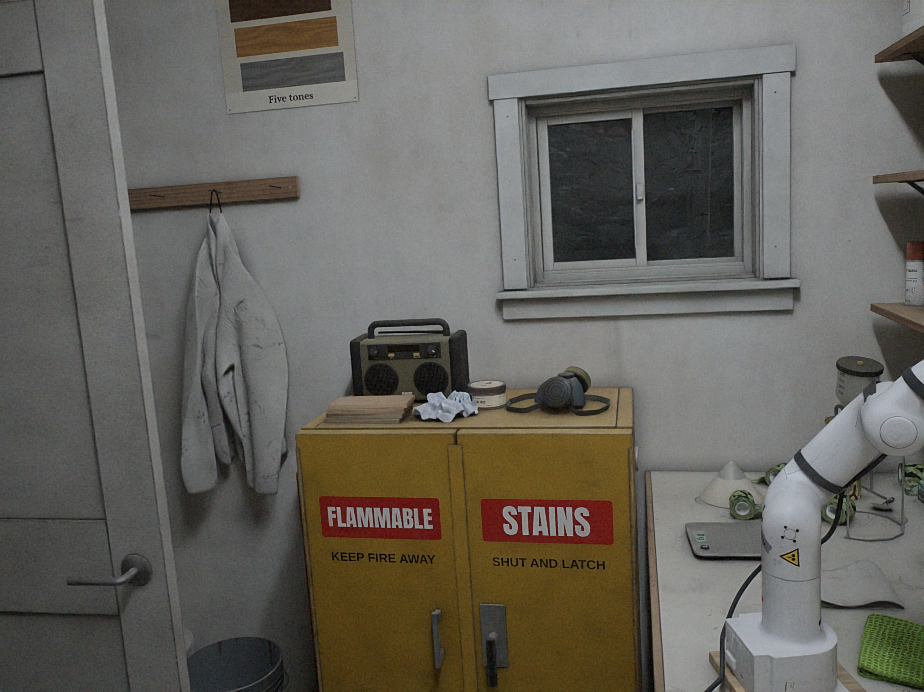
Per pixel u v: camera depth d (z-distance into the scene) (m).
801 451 1.218
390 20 2.138
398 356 2.089
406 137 2.181
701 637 1.332
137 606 1.570
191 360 2.220
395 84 2.163
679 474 2.137
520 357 2.215
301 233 2.291
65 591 1.594
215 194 2.306
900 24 1.886
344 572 1.932
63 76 1.415
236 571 2.525
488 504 1.824
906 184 1.940
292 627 2.515
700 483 2.059
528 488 1.798
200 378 2.296
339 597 1.947
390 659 1.945
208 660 2.407
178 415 2.476
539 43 2.067
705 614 1.405
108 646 1.607
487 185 2.156
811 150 1.972
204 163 2.319
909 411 1.019
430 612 1.901
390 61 2.156
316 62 2.196
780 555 1.111
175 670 1.578
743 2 1.950
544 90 2.063
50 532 1.578
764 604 1.152
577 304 2.139
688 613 1.412
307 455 1.902
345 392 2.344
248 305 2.255
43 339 1.518
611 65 2.018
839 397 2.054
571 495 1.779
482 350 2.235
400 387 2.105
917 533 1.679
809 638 1.122
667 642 1.323
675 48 1.999
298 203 2.278
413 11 2.121
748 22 1.955
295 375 2.369
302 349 2.350
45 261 1.490
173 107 2.311
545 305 2.158
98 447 1.526
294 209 2.284
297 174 2.265
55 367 1.523
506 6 2.069
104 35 1.412
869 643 1.254
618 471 1.747
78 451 1.545
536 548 1.817
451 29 2.108
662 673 1.237
